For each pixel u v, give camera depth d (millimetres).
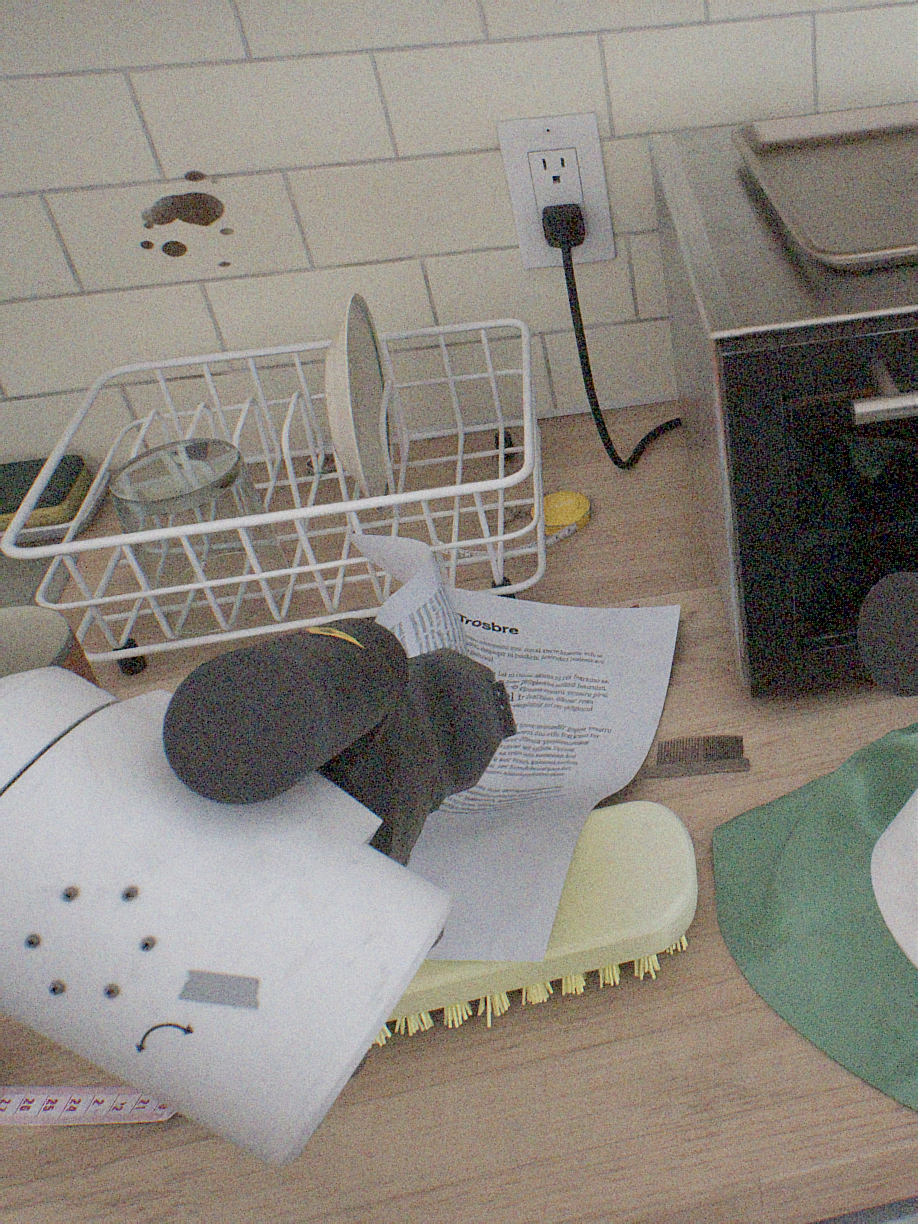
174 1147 516
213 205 849
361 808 332
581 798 616
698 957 575
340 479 817
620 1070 532
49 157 814
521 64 842
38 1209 499
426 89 838
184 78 805
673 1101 521
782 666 674
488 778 665
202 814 285
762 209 697
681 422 929
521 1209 489
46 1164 513
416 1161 506
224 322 895
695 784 661
